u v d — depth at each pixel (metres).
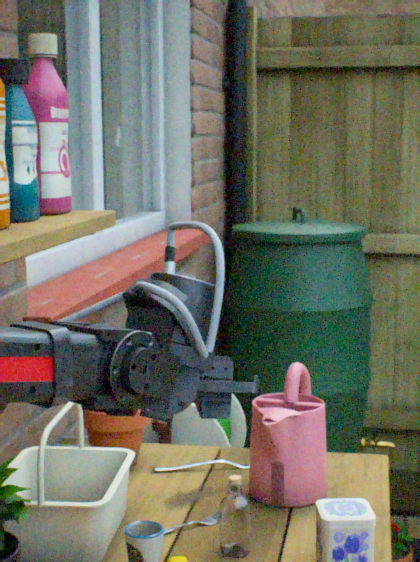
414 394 3.545
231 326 3.076
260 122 3.461
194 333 0.760
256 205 3.512
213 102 3.137
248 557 1.194
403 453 3.594
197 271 2.923
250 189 3.431
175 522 1.302
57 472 1.341
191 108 2.794
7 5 1.376
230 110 3.318
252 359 3.004
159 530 1.143
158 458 1.561
